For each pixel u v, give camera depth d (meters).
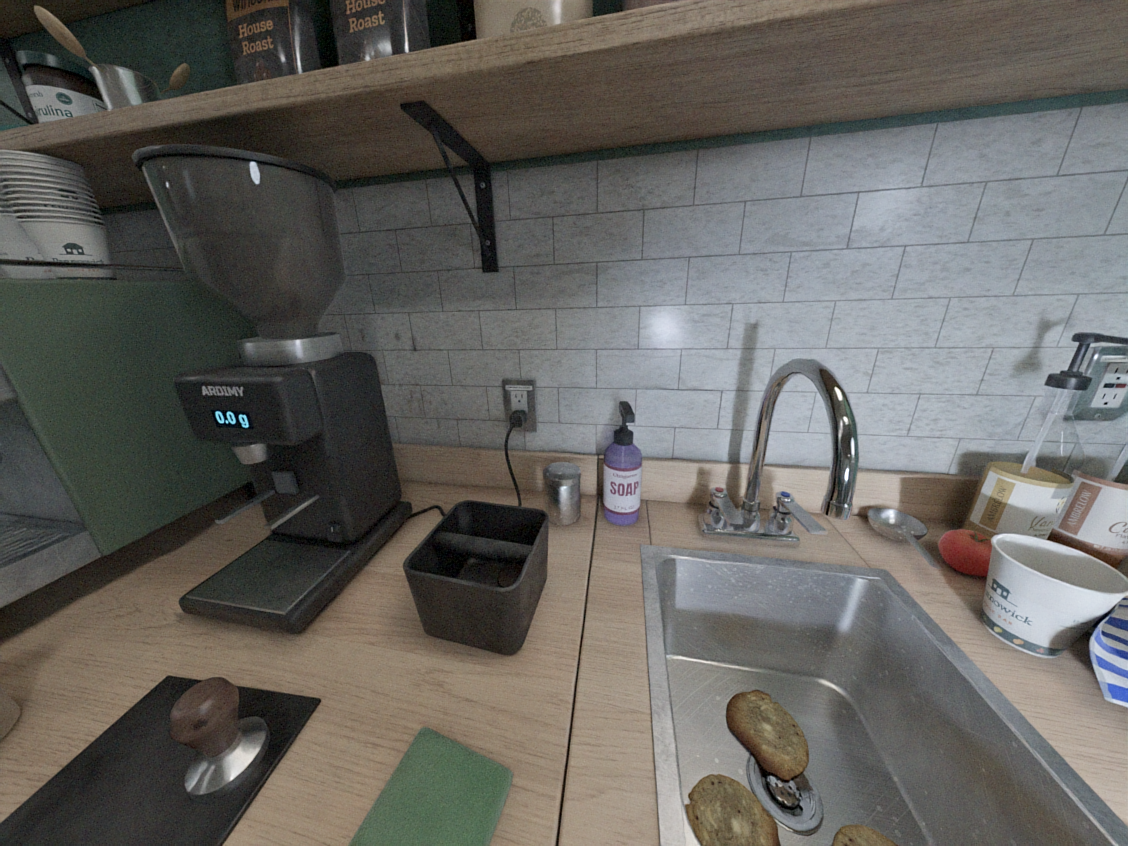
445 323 0.689
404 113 0.414
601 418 0.688
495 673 0.392
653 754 0.319
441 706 0.363
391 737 0.338
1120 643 0.358
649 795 0.293
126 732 0.345
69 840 0.276
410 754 0.308
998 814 0.332
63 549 0.461
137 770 0.317
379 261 0.675
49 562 0.450
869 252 0.521
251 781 0.306
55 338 0.447
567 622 0.449
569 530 0.622
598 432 0.699
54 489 0.483
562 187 0.573
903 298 0.531
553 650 0.415
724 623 0.564
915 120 0.467
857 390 0.583
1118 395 0.511
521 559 0.429
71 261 0.512
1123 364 0.499
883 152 0.483
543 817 0.283
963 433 0.573
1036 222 0.475
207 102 0.406
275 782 0.310
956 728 0.376
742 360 0.604
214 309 0.620
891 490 0.605
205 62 0.621
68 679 0.403
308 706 0.362
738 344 0.597
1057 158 0.452
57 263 0.460
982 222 0.486
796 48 0.325
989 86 0.403
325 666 0.406
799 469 0.625
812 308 0.559
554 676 0.387
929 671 0.411
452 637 0.421
